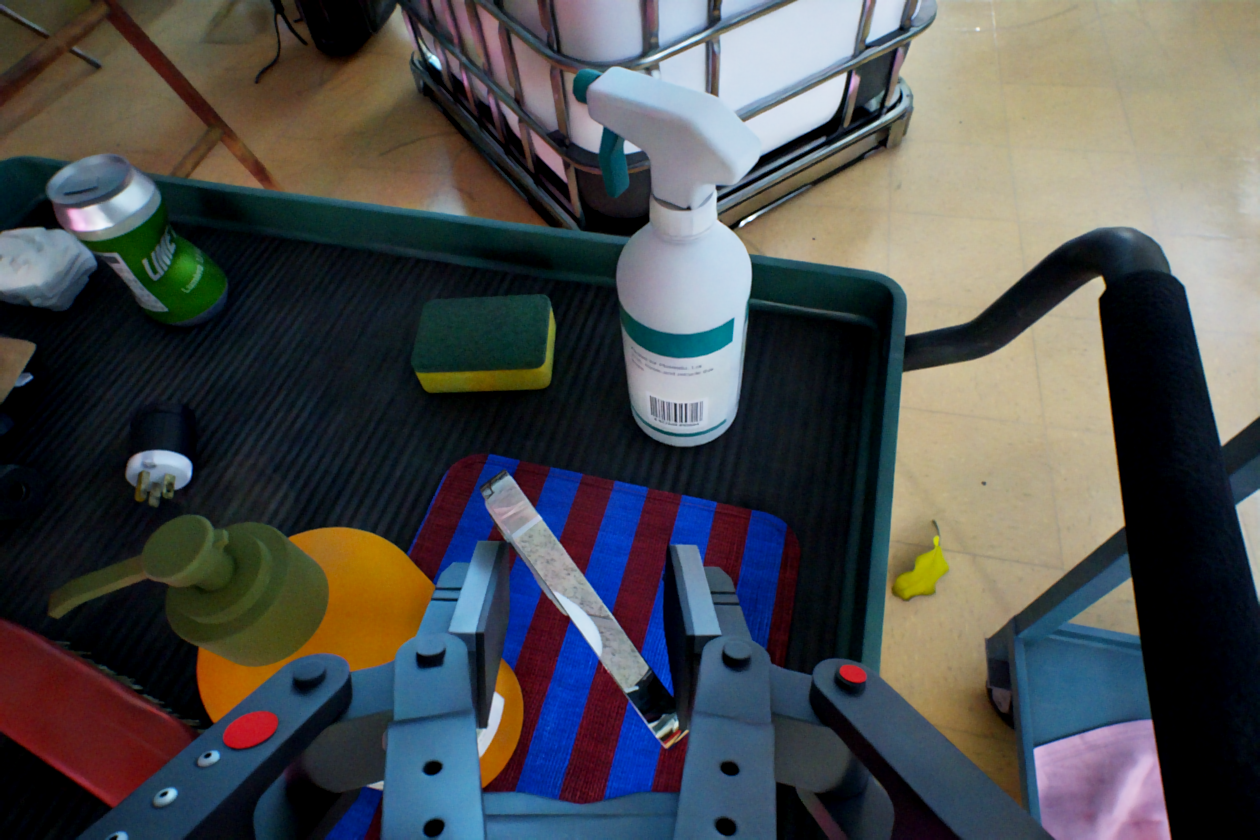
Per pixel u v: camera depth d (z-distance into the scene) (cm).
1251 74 195.5
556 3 122.1
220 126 168.4
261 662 20.6
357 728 11.1
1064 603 82.6
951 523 127.3
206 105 164.5
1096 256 34.2
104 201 46.3
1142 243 32.3
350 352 53.0
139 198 47.7
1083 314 152.5
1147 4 219.6
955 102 199.2
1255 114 185.8
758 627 38.8
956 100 199.7
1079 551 122.7
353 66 235.3
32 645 35.0
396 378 51.2
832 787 11.6
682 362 38.4
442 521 43.9
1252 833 19.3
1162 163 178.0
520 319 49.2
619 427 47.3
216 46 249.6
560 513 43.7
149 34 257.9
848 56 158.6
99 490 47.5
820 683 11.5
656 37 124.2
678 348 37.4
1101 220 168.3
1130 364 28.8
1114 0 222.5
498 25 143.6
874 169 185.2
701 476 44.7
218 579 18.9
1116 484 129.4
